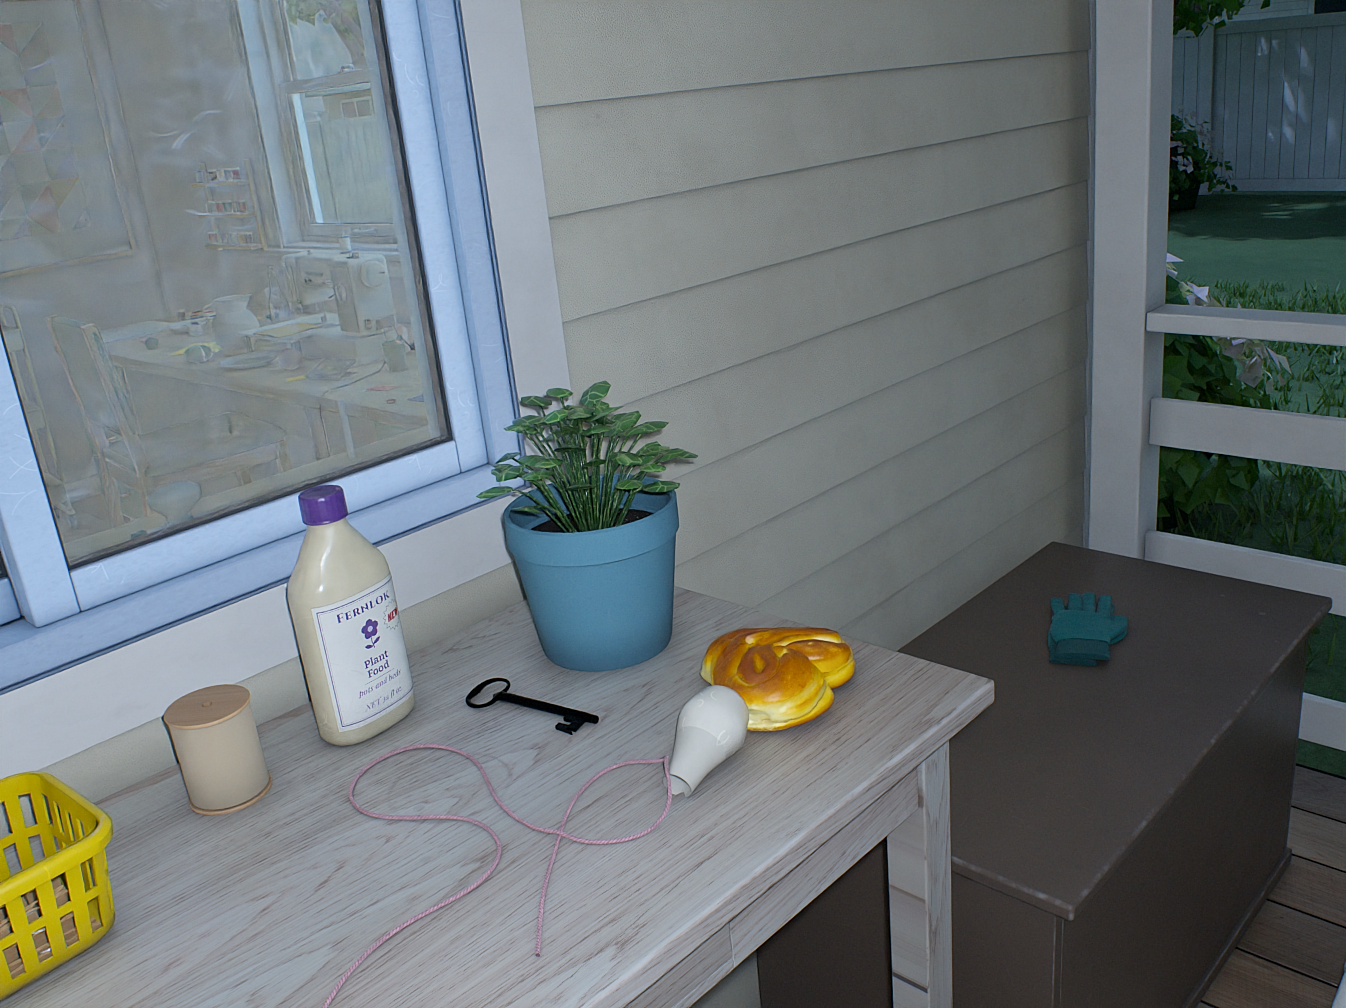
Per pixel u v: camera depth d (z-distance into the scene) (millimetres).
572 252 1295
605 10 1272
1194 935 1689
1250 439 2065
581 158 1281
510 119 1199
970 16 1789
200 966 780
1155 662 1708
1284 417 2011
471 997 730
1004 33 1866
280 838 915
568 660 1133
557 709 1052
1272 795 1877
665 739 1001
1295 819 2135
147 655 1015
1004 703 1645
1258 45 11952
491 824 907
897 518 1867
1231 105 12324
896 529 1879
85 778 997
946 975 1140
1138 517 2227
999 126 1898
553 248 1275
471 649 1204
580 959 754
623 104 1315
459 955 768
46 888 764
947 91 1777
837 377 1690
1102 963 1417
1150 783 1431
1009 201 1970
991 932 1351
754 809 892
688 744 924
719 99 1424
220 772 945
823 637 1062
